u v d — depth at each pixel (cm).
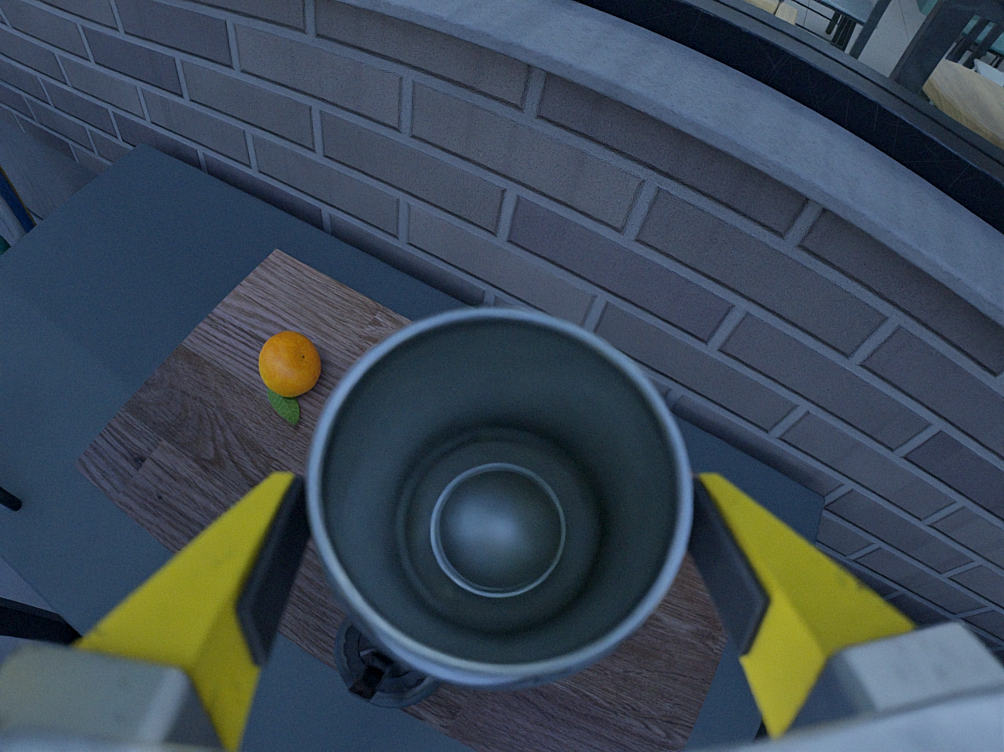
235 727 6.0
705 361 50.6
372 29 40.5
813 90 34.3
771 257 39.3
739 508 8.8
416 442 16.6
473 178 47.9
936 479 45.3
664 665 41.7
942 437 41.7
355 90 46.2
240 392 48.7
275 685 36.9
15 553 37.3
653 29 37.0
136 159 62.6
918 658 5.0
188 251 56.1
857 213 29.9
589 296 51.8
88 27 55.3
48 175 96.9
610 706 39.5
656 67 33.7
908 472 46.7
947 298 33.3
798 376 46.1
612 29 35.9
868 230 30.2
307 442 47.3
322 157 54.8
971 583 52.7
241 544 7.4
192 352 49.9
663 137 36.8
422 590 17.6
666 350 52.1
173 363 49.0
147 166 62.1
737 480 51.7
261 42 46.3
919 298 34.7
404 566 17.7
